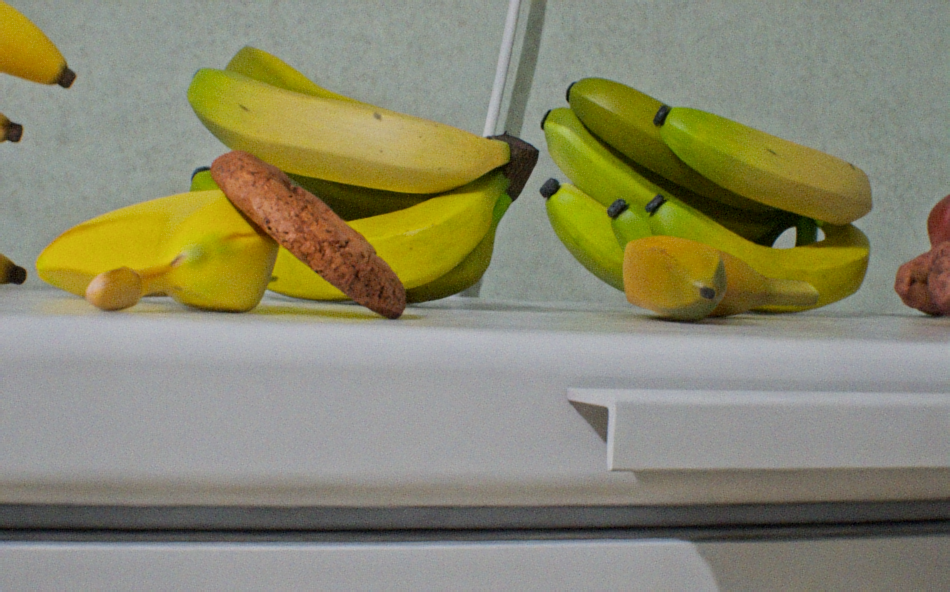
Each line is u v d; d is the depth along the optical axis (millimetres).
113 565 662
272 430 677
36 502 655
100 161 1240
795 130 1426
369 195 1000
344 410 687
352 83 1301
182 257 738
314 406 683
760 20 1413
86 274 841
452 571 708
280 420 678
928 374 778
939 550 786
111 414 656
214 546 676
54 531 672
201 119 982
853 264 1165
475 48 1332
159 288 734
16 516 667
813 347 763
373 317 786
